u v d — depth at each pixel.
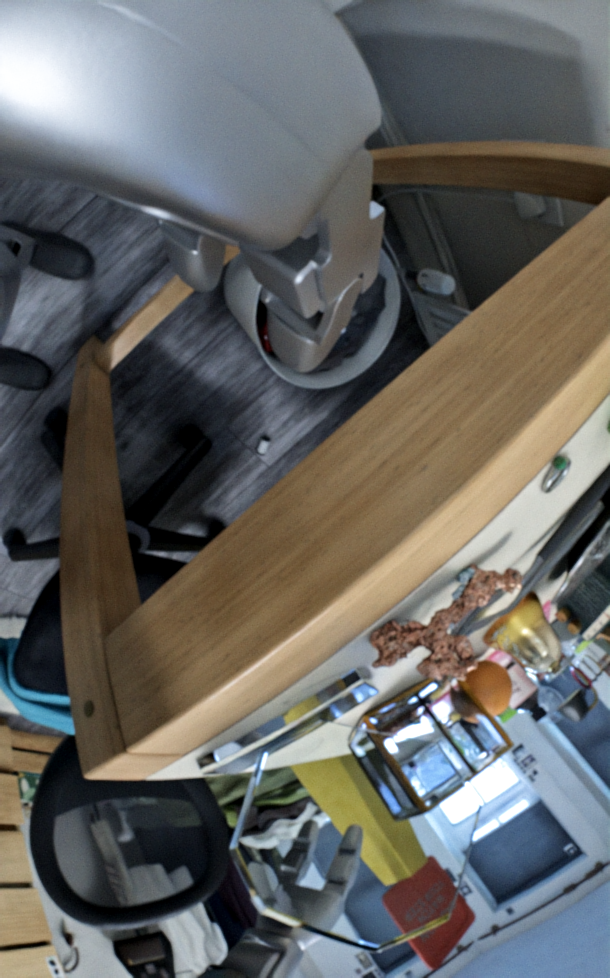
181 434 0.876
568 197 0.257
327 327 0.109
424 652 0.251
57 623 0.410
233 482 1.054
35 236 0.476
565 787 1.716
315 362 0.135
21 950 0.392
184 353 0.786
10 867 0.646
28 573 0.883
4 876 0.599
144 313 0.551
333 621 0.152
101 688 0.177
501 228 0.579
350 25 0.374
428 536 0.147
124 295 0.655
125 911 0.350
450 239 0.728
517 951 1.027
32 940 0.449
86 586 0.232
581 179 0.229
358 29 0.374
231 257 0.562
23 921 0.493
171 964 0.724
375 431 0.176
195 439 0.861
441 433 0.158
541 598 0.380
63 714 0.481
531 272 0.178
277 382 0.938
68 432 0.417
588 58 0.201
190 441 0.862
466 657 0.162
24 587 0.899
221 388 0.877
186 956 0.833
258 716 0.184
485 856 1.768
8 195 0.435
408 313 0.992
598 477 0.234
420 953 0.416
